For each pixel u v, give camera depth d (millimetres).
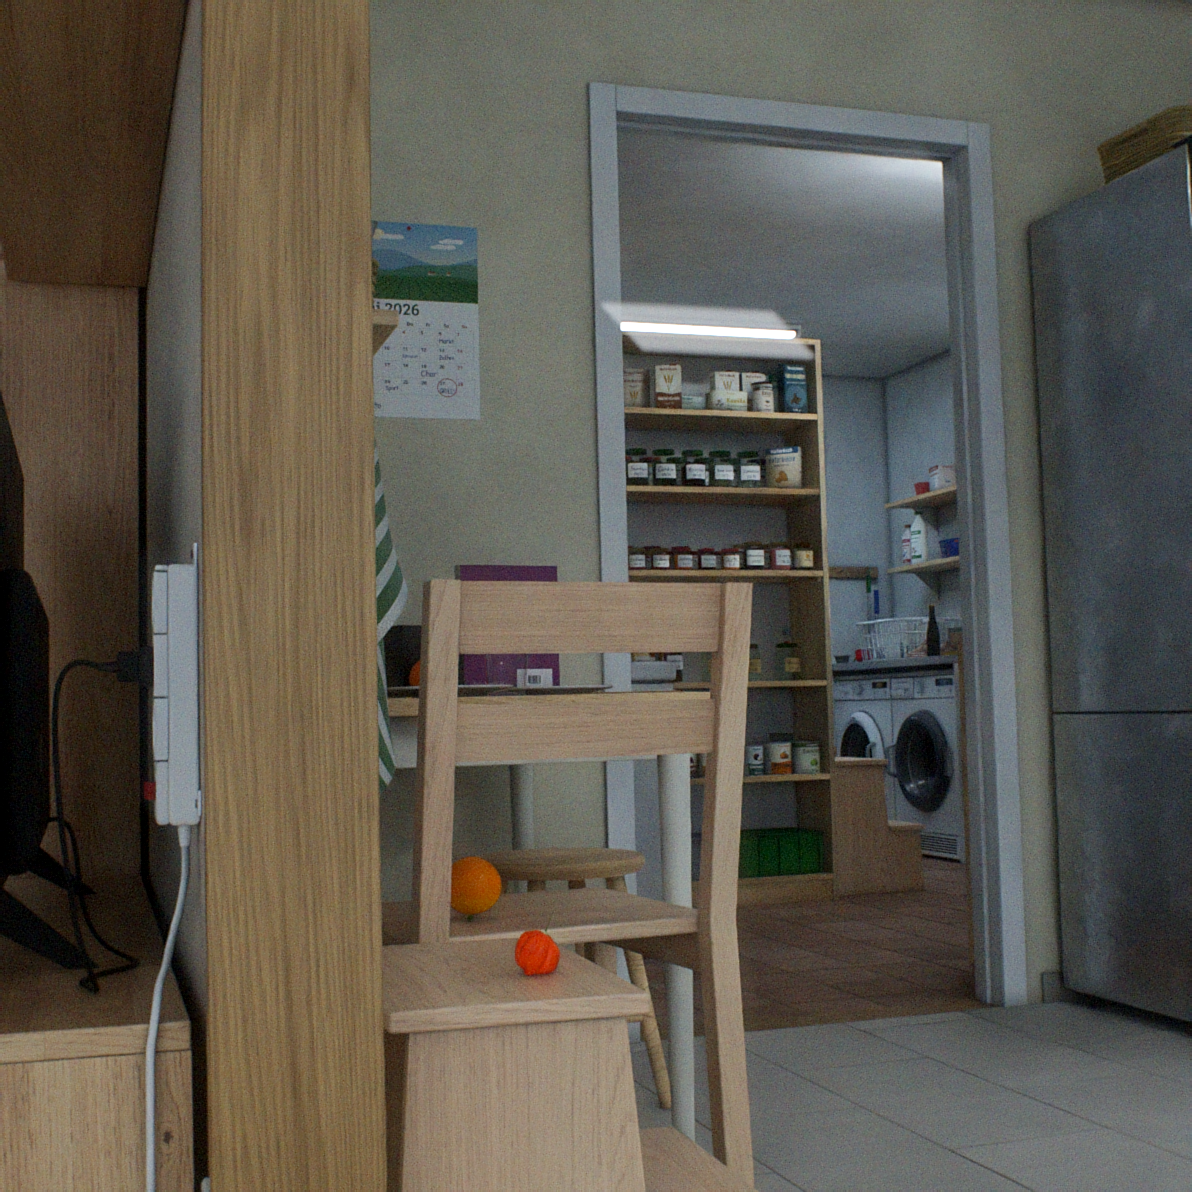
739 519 6072
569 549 3447
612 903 2192
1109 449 3534
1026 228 3863
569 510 3454
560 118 3515
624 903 2189
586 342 3495
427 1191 1388
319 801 1250
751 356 6071
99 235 2329
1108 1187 2296
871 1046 3304
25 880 2477
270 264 1270
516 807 3261
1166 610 3347
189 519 1516
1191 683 3269
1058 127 3915
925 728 7327
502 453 3418
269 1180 1216
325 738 1255
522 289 3459
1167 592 3343
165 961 1345
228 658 1237
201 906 1376
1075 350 3655
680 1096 2382
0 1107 1254
